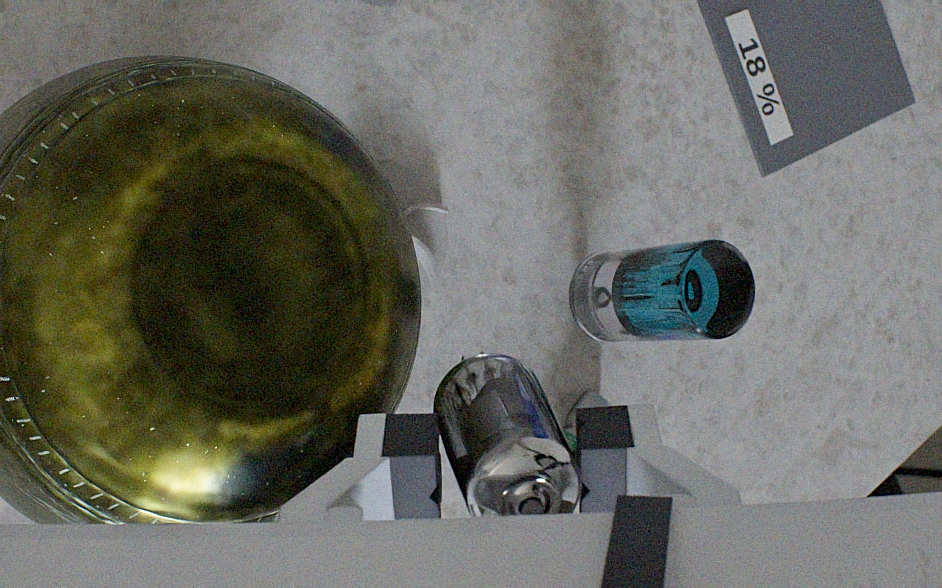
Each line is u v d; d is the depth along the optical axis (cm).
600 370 49.6
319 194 31.7
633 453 25.1
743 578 20.4
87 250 29.7
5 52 40.7
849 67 55.1
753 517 21.7
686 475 24.2
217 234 30.8
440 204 47.0
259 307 31.4
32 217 30.0
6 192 30.6
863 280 55.2
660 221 50.9
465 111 47.6
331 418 32.0
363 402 32.6
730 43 52.4
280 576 20.9
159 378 30.0
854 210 55.1
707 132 52.0
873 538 21.0
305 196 31.6
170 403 30.1
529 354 48.4
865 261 55.3
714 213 52.0
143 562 21.3
